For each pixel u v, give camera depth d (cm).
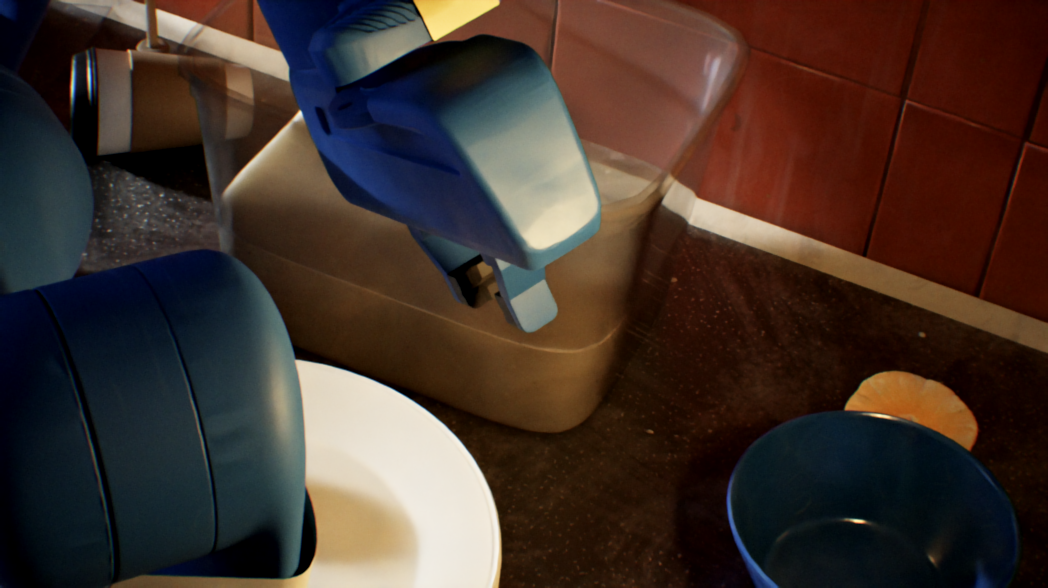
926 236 105.3
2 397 50.4
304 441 54.5
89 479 50.7
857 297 107.0
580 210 67.8
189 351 52.3
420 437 89.1
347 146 79.3
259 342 53.0
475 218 69.8
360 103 73.1
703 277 107.2
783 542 91.2
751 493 88.7
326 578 83.4
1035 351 104.6
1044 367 103.6
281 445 53.1
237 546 55.5
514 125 66.6
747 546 86.9
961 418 98.6
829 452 91.4
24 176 65.7
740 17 102.4
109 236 105.8
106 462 50.9
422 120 66.5
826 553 90.9
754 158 107.6
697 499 94.0
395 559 84.6
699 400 99.5
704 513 93.3
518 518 92.0
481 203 67.0
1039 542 93.4
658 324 103.9
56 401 50.6
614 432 97.1
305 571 59.3
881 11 98.2
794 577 89.5
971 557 88.3
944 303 106.4
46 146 68.0
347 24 65.9
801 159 106.2
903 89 100.6
